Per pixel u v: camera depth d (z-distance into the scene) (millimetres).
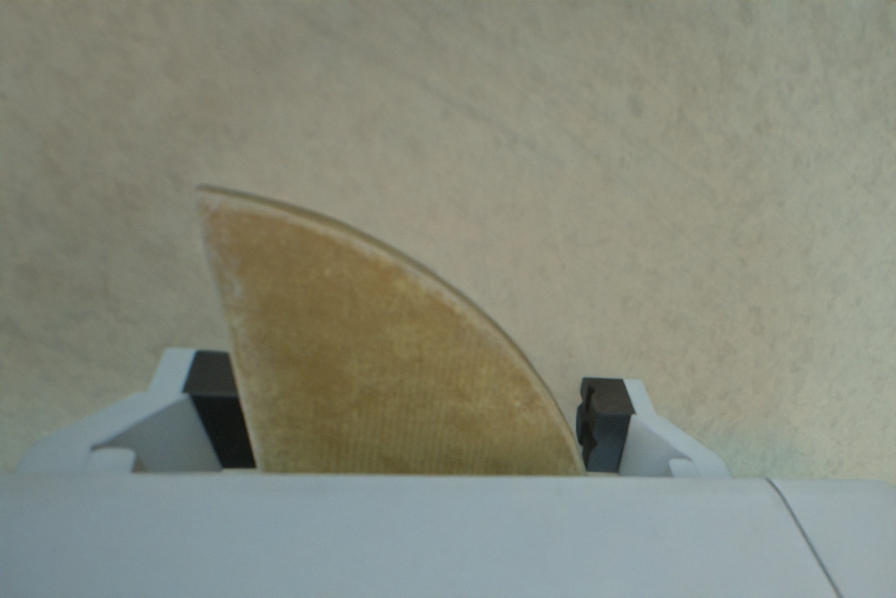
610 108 124
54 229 107
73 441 89
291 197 115
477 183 123
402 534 84
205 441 110
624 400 134
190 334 120
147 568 71
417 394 111
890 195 151
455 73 114
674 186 135
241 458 116
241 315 97
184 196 110
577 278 137
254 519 79
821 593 97
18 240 106
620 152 128
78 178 105
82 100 101
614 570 89
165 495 78
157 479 80
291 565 76
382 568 79
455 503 90
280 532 79
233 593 72
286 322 99
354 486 88
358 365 106
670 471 121
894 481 195
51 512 73
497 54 115
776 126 136
